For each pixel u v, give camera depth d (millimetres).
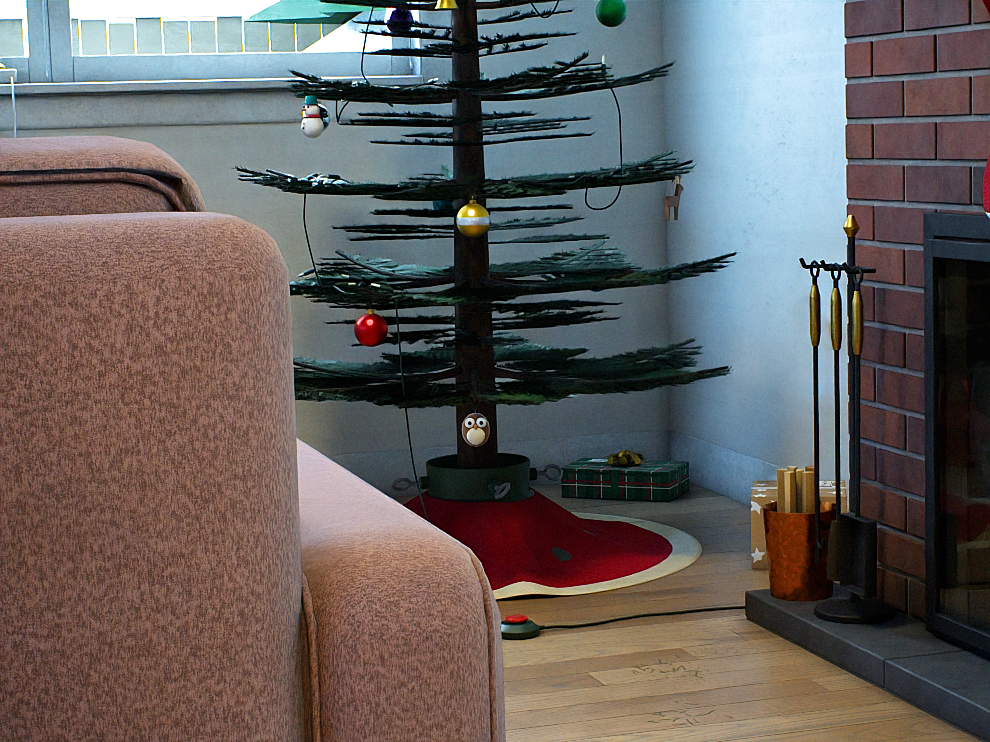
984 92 2996
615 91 4902
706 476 4816
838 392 3289
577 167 4892
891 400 3326
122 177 1283
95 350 1146
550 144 4866
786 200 4332
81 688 1161
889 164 3292
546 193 3748
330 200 4721
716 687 3119
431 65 4754
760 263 4475
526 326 4216
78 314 1143
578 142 4887
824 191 4161
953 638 3141
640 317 4979
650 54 4919
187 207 1308
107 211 1274
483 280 4063
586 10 4860
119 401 1151
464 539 3981
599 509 4599
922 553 3257
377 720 1214
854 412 3299
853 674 3167
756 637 3415
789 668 3215
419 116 4005
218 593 1180
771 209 4405
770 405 4471
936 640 3162
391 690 1215
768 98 4385
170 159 1310
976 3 3002
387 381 4046
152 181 1290
